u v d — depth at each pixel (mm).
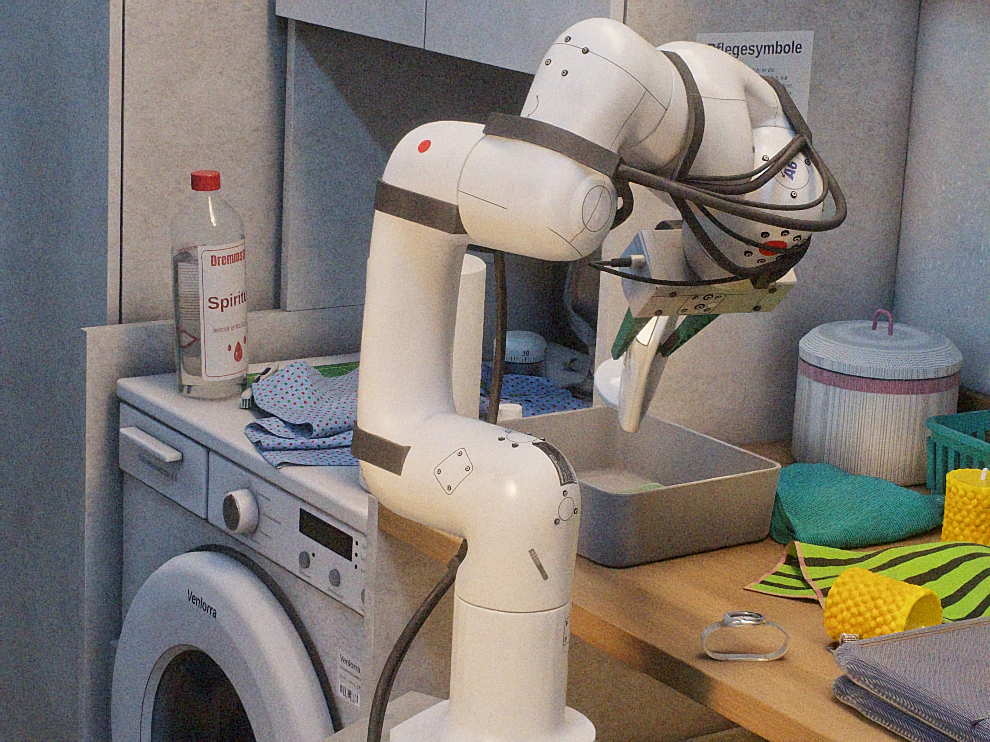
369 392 1633
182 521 2646
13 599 3096
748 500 2121
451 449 1598
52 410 2929
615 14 2243
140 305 2789
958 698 1689
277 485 2433
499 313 1659
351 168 2860
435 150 1582
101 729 2846
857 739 1716
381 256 1615
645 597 1989
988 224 2409
